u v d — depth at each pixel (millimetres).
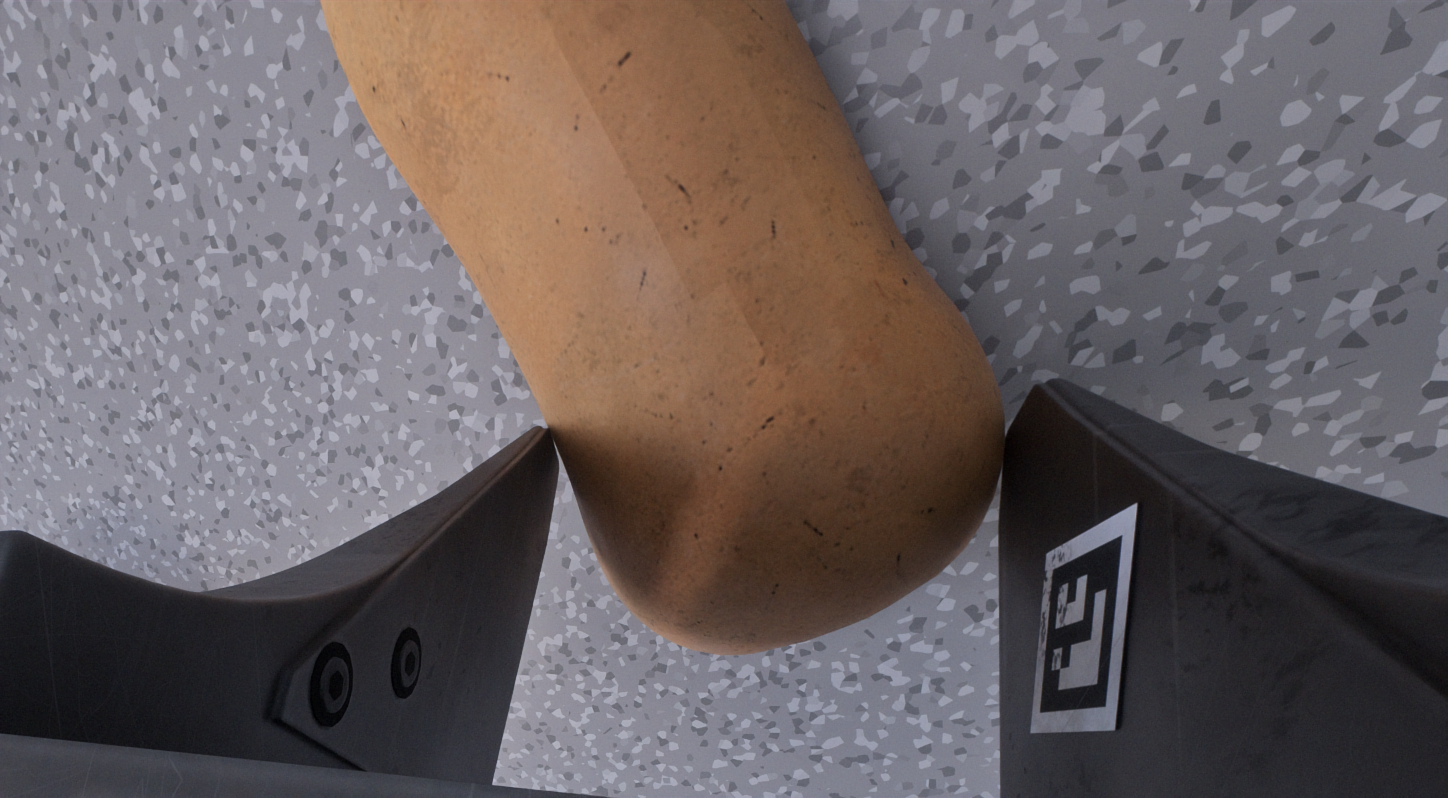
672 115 95
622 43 93
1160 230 113
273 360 183
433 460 182
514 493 116
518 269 111
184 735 58
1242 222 110
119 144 168
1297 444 121
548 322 112
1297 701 52
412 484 188
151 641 53
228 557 226
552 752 220
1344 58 98
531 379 124
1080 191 114
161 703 55
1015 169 115
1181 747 65
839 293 99
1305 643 52
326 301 170
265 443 198
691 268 100
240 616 62
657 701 196
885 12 112
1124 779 74
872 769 183
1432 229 103
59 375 212
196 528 225
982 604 152
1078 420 88
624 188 98
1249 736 57
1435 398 112
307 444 193
